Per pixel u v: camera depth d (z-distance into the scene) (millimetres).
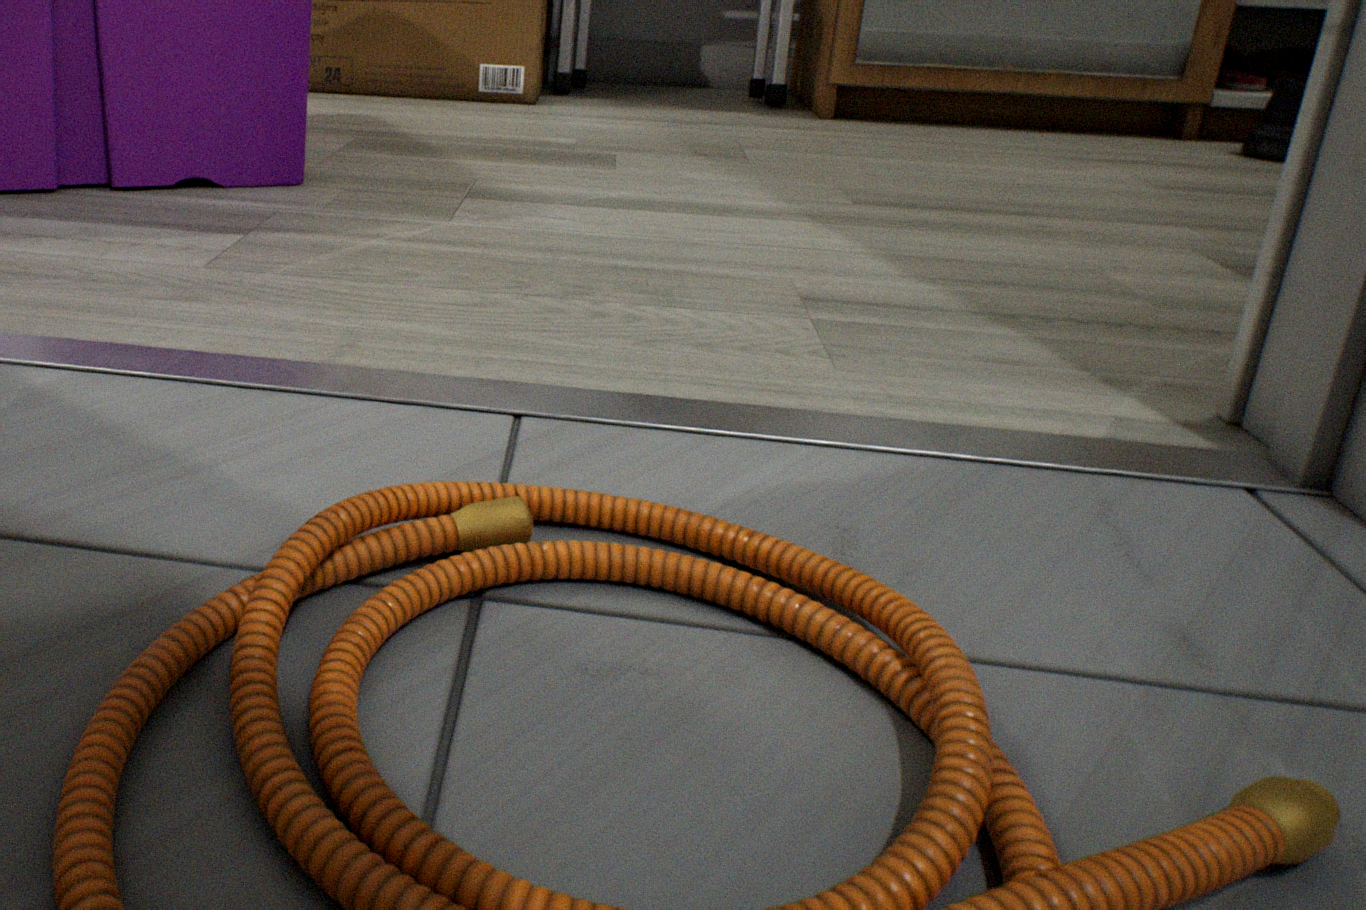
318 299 727
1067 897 246
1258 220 1060
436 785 313
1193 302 789
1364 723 351
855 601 377
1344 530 472
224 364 604
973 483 503
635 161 1245
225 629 365
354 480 485
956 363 652
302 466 496
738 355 653
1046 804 312
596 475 497
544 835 294
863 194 1113
